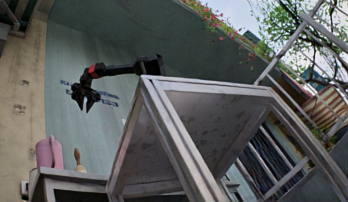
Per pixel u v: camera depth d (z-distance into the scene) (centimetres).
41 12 293.5
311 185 122.6
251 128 88.3
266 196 146.5
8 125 142.3
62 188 79.7
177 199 127.3
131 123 65.6
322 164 63.7
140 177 87.7
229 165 100.3
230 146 97.4
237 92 72.5
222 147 95.9
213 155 97.2
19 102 163.4
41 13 291.3
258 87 80.8
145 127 65.6
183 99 64.2
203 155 94.2
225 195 99.4
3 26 188.4
